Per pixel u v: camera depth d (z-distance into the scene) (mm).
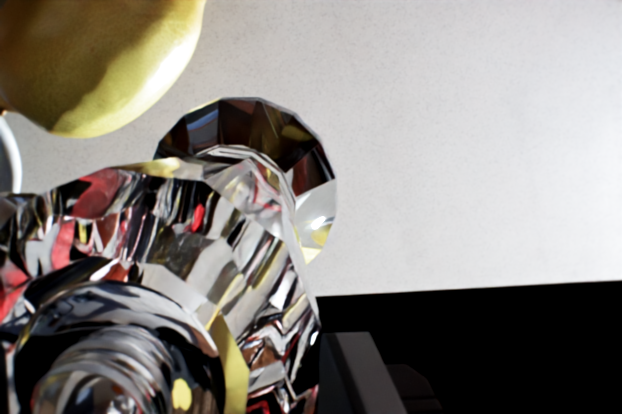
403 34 412
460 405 2322
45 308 161
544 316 2191
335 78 415
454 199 485
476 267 523
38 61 315
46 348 161
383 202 471
